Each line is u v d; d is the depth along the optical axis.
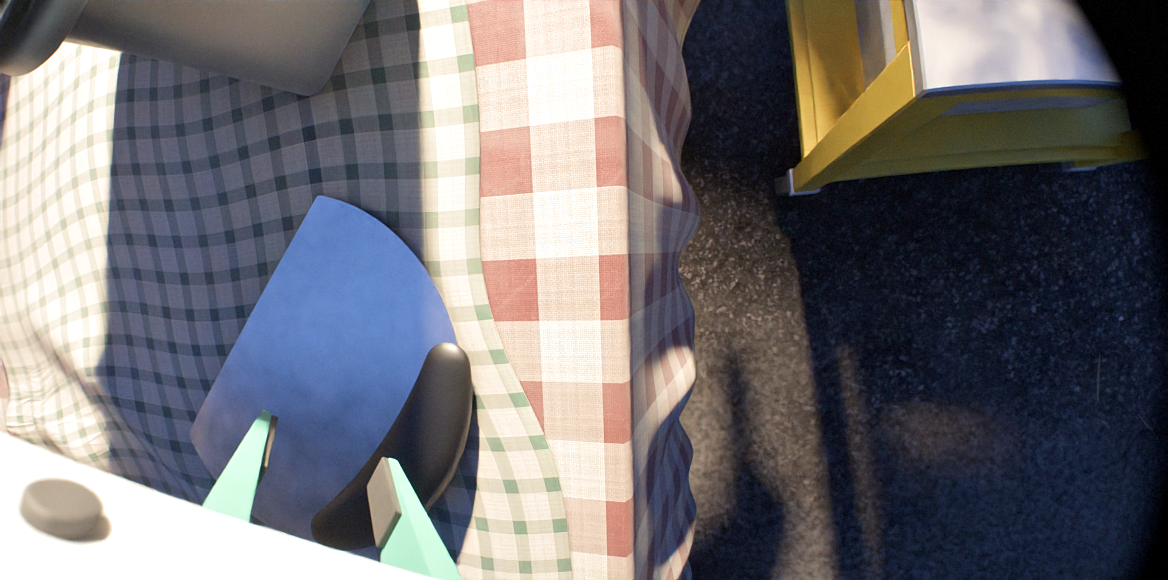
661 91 0.304
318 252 0.241
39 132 0.298
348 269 0.238
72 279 0.308
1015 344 0.776
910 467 0.856
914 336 0.821
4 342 0.343
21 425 0.345
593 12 0.194
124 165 0.278
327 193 0.241
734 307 0.898
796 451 0.909
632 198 0.225
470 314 0.230
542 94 0.205
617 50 0.197
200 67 0.170
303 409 0.254
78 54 0.277
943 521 0.853
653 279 0.277
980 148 0.571
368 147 0.231
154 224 0.278
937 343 0.812
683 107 0.375
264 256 0.258
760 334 0.893
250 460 0.110
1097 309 0.726
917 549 0.874
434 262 0.231
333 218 0.237
